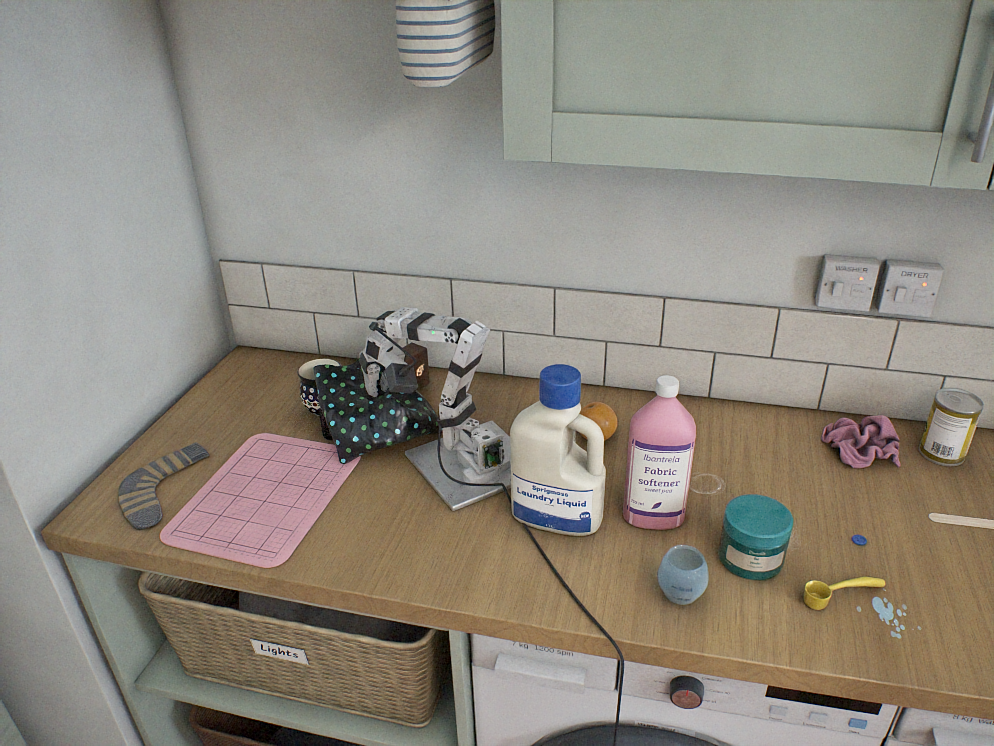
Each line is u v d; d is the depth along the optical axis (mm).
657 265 1401
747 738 1132
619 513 1229
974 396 1293
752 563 1084
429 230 1474
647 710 1152
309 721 1381
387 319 1250
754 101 945
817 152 949
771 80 928
